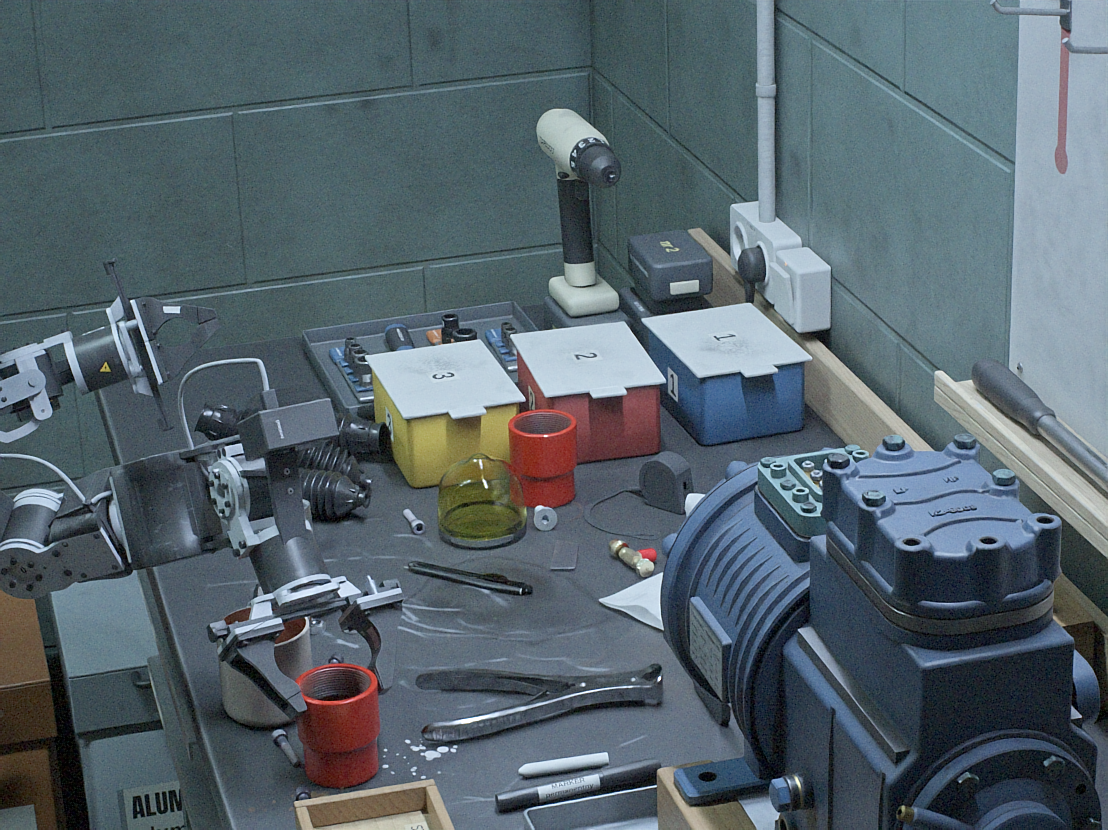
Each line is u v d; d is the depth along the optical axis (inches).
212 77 133.30
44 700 125.92
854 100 101.43
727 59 116.11
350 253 139.02
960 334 94.30
